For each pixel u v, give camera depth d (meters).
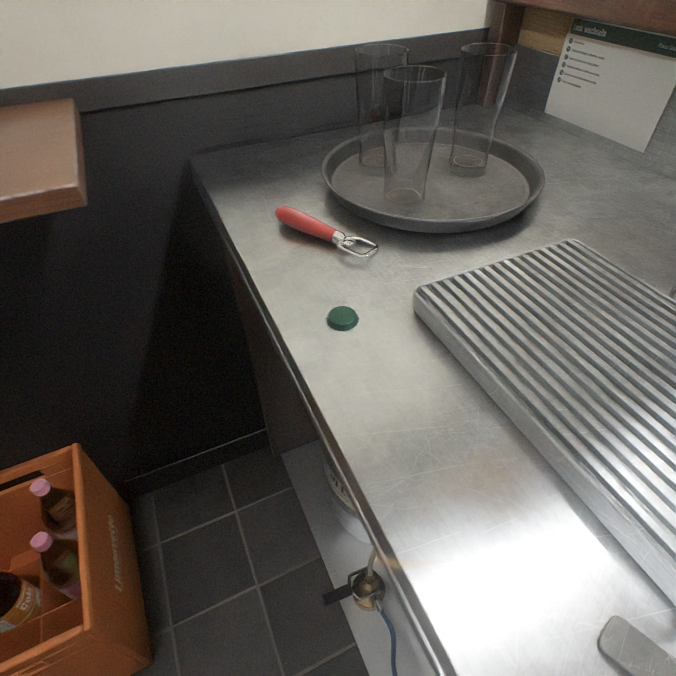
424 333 0.400
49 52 0.567
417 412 0.338
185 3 0.592
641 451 0.282
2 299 0.741
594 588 0.249
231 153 0.705
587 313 0.377
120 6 0.567
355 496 0.319
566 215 0.545
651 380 0.325
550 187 0.599
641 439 0.292
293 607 1.037
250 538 1.150
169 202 0.753
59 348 0.845
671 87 0.576
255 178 0.638
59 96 0.595
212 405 1.130
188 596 1.057
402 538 0.271
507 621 0.239
